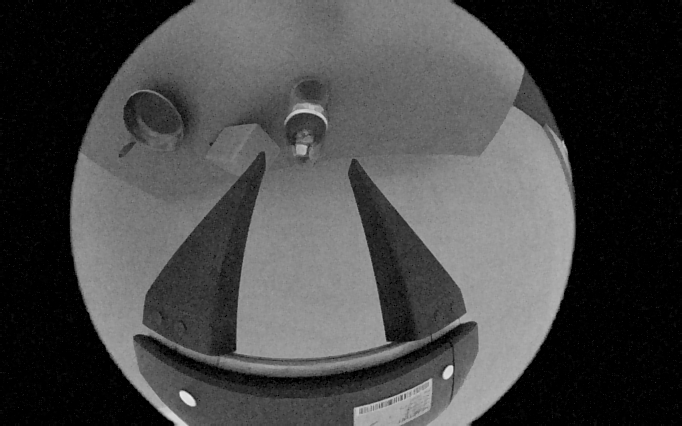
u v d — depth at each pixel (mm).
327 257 453
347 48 121
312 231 488
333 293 418
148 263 589
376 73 156
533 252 187
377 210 73
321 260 455
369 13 58
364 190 88
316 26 87
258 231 546
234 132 220
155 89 80
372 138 303
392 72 148
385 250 64
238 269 57
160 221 740
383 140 304
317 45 118
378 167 487
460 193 381
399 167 466
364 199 87
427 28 51
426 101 183
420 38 74
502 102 87
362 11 57
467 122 188
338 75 168
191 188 500
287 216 528
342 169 521
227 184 681
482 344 198
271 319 441
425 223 398
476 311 262
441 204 395
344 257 439
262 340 424
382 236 67
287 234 509
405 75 147
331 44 116
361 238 441
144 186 405
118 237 355
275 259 497
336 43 114
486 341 194
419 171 443
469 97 132
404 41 89
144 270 541
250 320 458
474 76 85
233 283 50
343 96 207
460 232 354
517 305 171
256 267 508
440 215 389
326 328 391
